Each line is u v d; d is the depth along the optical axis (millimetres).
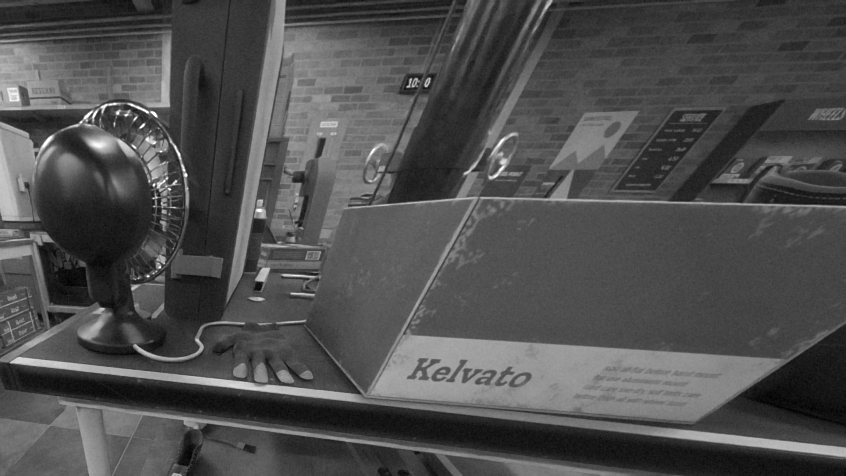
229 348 421
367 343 318
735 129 3022
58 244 285
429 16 2966
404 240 276
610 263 218
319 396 313
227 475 1112
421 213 257
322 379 346
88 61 3635
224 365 372
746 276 213
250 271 1001
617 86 3029
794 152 3056
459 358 274
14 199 2469
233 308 611
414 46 3117
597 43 2902
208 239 452
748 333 234
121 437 1599
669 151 3202
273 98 635
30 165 2587
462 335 262
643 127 3151
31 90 3608
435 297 246
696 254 209
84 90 3797
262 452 1228
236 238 465
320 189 1354
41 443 1538
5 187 2430
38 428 1645
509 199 204
